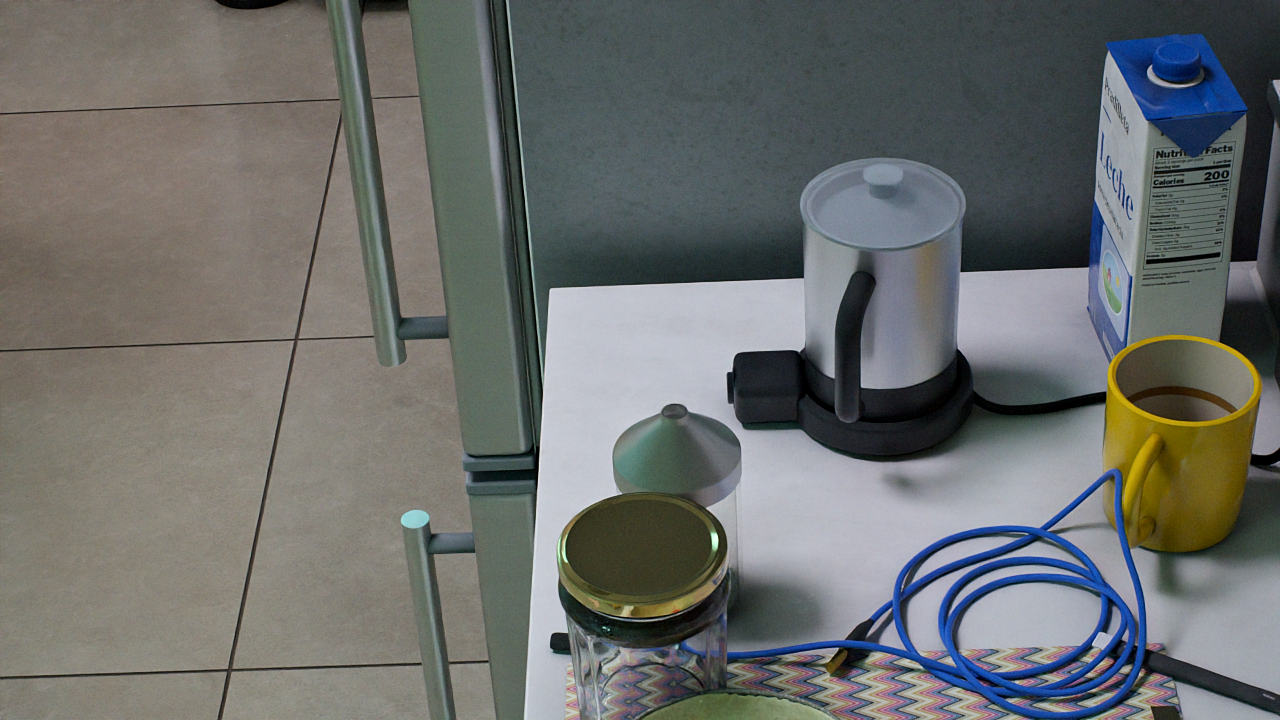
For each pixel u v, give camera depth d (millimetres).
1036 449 1397
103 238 3238
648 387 1463
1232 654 1254
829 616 1292
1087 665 1238
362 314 3065
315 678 2532
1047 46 1481
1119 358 1306
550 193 1547
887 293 1334
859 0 1462
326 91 3527
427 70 1492
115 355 3019
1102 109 1413
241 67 3598
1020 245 1571
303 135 3430
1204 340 1316
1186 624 1273
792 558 1331
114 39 3689
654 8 1465
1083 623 1278
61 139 3454
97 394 2954
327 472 2809
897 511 1359
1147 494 1295
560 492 1386
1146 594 1294
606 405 1451
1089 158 1530
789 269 1583
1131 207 1369
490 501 1706
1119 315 1421
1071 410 1425
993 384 1449
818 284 1356
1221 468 1279
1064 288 1526
